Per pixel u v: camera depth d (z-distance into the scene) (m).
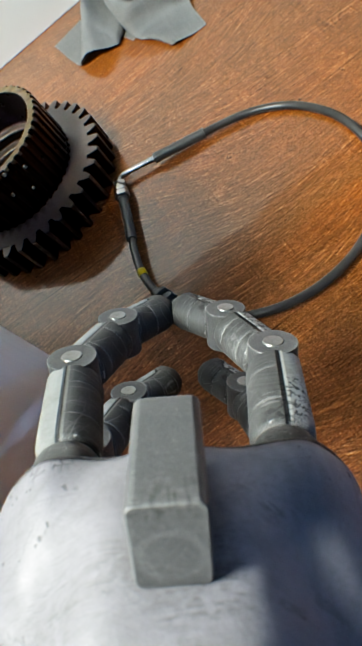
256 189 0.422
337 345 0.343
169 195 0.463
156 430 0.100
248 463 0.118
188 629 0.088
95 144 0.493
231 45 0.504
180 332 0.401
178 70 0.525
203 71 0.507
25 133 0.445
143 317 0.210
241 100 0.469
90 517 0.108
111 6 0.563
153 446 0.096
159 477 0.089
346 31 0.446
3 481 0.286
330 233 0.377
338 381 0.333
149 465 0.091
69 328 0.454
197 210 0.441
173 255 0.434
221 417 0.359
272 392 0.151
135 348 0.208
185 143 0.466
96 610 0.093
